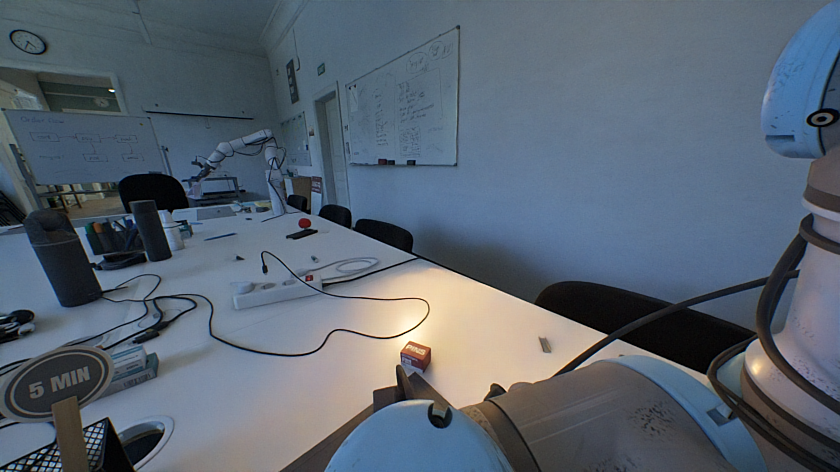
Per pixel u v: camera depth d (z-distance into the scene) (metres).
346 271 0.874
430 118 2.306
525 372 0.450
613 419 0.097
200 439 0.353
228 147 1.944
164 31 4.814
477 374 0.448
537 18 1.506
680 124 1.152
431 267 0.886
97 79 7.765
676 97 1.146
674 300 1.288
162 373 0.464
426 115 2.338
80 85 7.647
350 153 3.702
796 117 0.121
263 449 0.339
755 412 0.178
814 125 0.117
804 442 0.156
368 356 0.493
